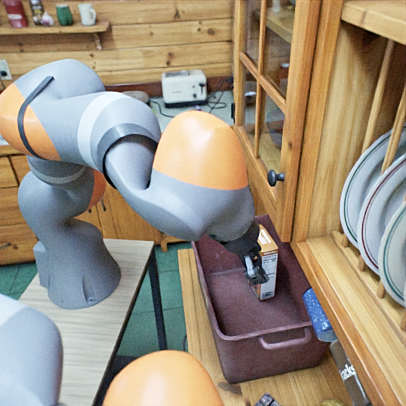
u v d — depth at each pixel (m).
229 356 0.897
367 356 0.526
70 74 0.744
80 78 0.752
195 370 0.368
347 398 0.939
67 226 1.158
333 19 0.517
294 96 0.595
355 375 0.617
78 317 1.227
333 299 0.604
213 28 2.578
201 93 2.531
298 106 0.595
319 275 0.646
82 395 1.024
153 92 2.722
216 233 0.587
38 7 2.319
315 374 0.987
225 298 1.187
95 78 0.782
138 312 2.322
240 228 0.591
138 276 1.358
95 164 0.636
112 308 1.247
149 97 2.738
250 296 1.190
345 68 0.561
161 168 0.513
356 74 0.568
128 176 0.567
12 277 2.626
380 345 0.539
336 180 0.663
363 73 0.569
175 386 0.345
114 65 2.616
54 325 0.378
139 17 2.488
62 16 2.318
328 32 0.525
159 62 2.642
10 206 2.375
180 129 0.502
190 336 1.087
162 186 0.507
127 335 2.195
